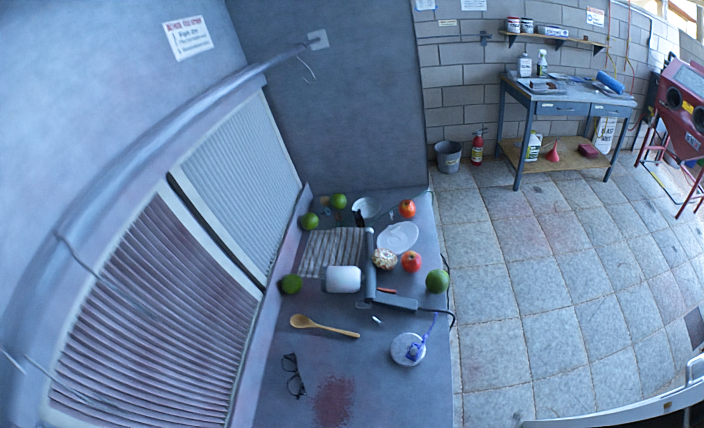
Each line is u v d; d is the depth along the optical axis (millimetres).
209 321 469
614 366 707
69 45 163
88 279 219
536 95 1310
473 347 1153
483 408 887
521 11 1333
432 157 2471
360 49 684
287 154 952
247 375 521
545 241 1493
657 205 1247
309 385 548
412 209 883
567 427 411
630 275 1024
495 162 2263
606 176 1631
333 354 607
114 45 259
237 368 519
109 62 260
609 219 1402
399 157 956
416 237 830
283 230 877
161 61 387
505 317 1219
